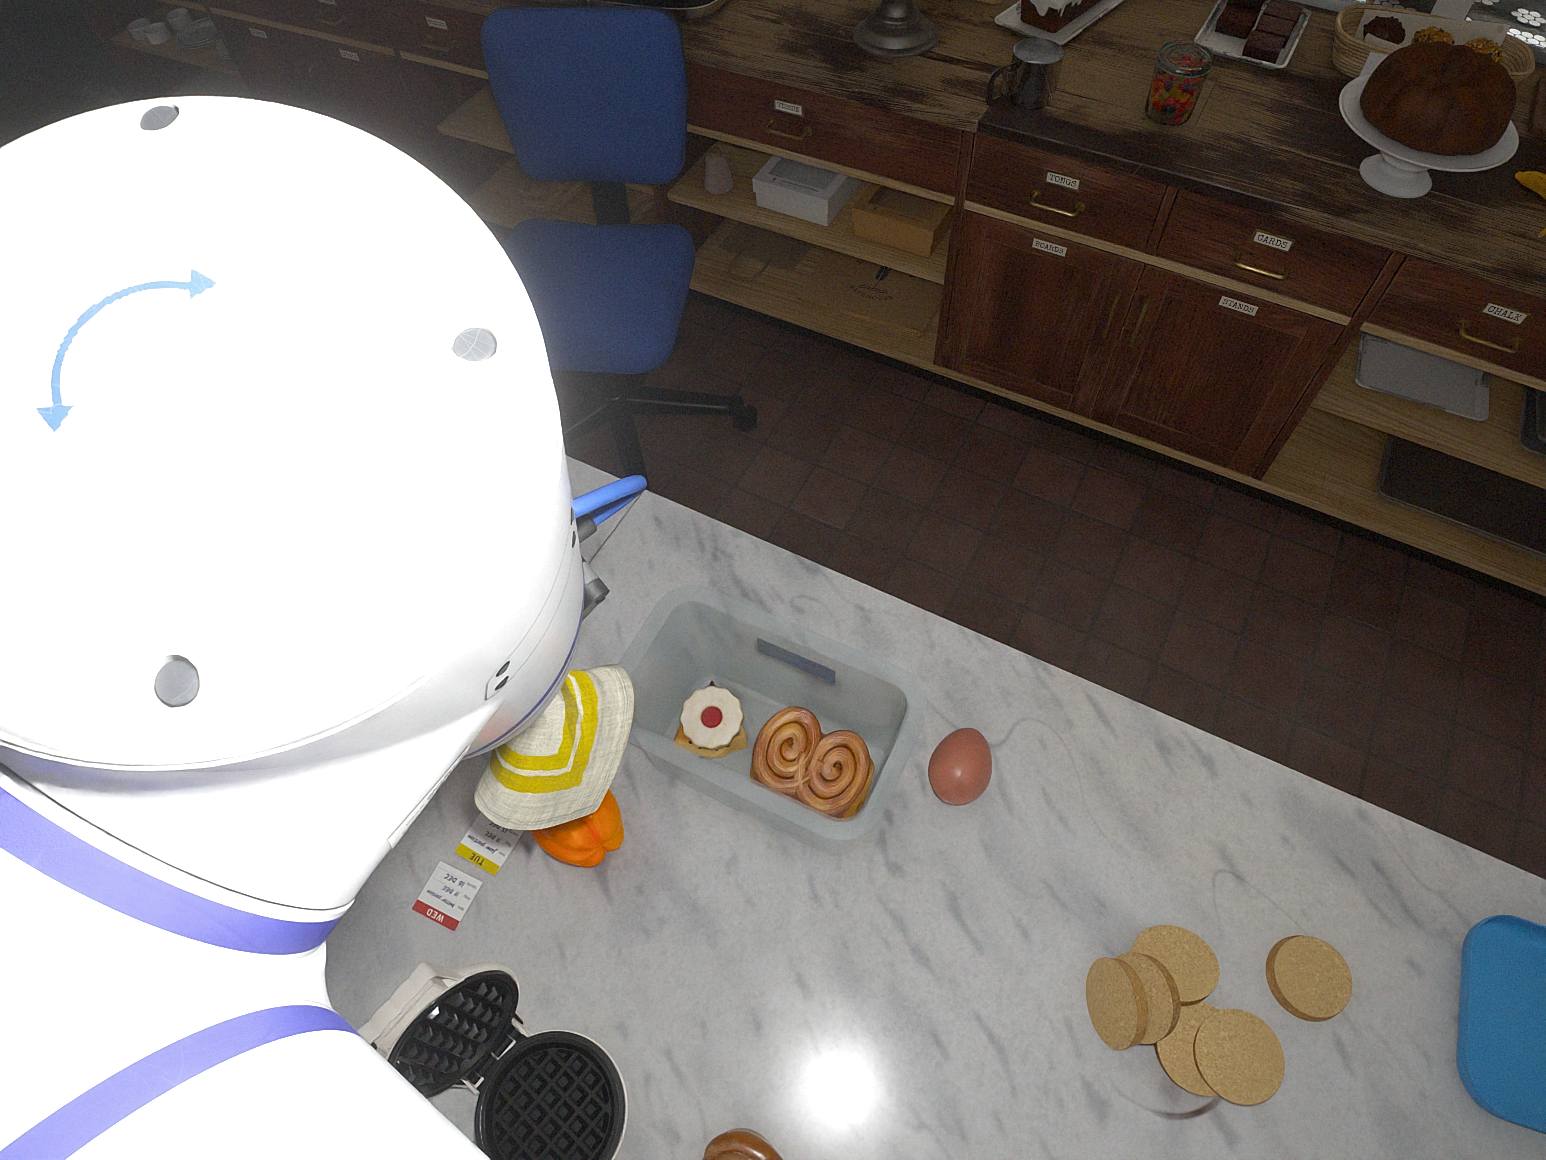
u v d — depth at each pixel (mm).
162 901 134
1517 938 760
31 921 124
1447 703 1827
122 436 108
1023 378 2122
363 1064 145
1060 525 2115
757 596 993
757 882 831
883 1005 770
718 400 2247
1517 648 1882
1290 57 1692
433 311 119
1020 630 1975
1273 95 1655
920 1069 742
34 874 125
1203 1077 694
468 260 123
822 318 2345
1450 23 1641
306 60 2493
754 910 818
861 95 1727
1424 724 1807
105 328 111
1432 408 1771
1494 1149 679
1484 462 1703
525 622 156
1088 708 903
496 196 2707
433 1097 748
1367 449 2032
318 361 114
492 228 2802
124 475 107
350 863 163
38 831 125
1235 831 830
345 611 109
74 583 103
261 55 2585
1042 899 809
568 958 804
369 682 113
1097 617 1982
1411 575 1992
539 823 525
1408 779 1749
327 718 113
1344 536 2056
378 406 115
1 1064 114
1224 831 830
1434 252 1416
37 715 102
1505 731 1787
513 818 511
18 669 101
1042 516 2131
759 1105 734
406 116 2478
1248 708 1850
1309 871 806
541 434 126
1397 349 1858
